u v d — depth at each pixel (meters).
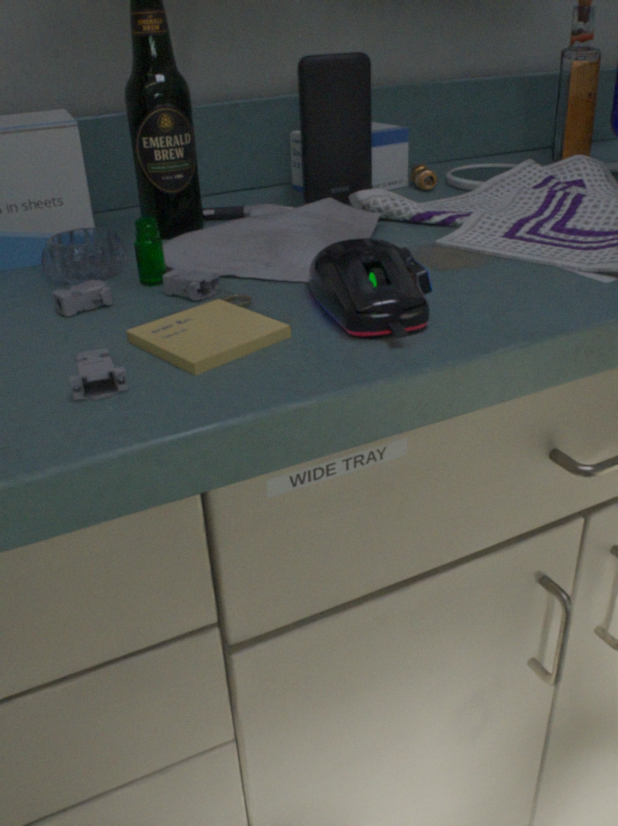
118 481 0.378
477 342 0.468
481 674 0.640
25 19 0.720
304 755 0.578
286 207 0.760
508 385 0.474
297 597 0.500
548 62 1.009
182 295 0.561
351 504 0.487
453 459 0.512
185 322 0.496
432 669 0.605
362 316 0.467
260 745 0.549
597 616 0.687
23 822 0.477
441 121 0.952
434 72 0.941
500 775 0.735
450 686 0.627
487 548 0.583
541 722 0.726
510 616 0.622
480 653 0.626
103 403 0.417
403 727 0.622
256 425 0.401
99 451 0.372
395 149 0.831
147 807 0.523
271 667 0.518
